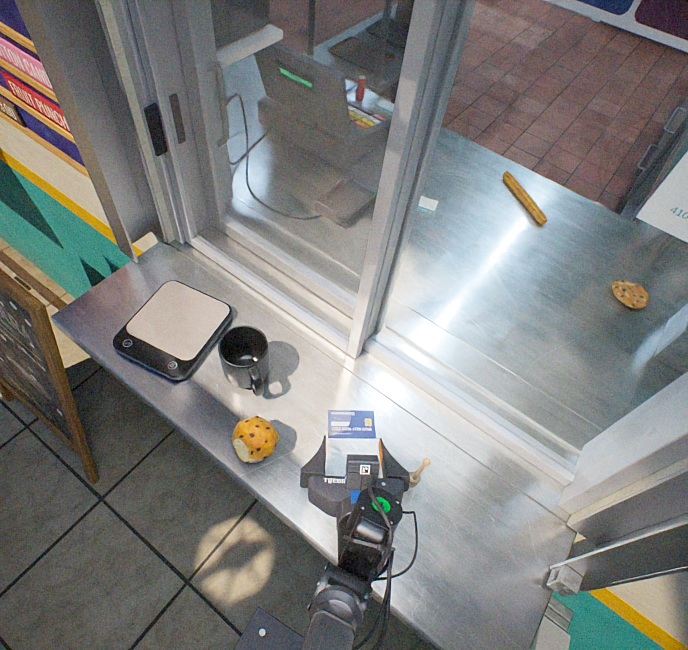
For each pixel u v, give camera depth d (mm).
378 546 531
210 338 901
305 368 904
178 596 1459
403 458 823
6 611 1399
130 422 1754
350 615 482
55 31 684
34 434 1696
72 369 1851
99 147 839
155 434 1738
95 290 958
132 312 937
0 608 1402
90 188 1128
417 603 700
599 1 384
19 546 1495
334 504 665
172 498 1619
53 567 1471
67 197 1264
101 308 935
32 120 1031
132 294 961
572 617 1016
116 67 734
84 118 788
